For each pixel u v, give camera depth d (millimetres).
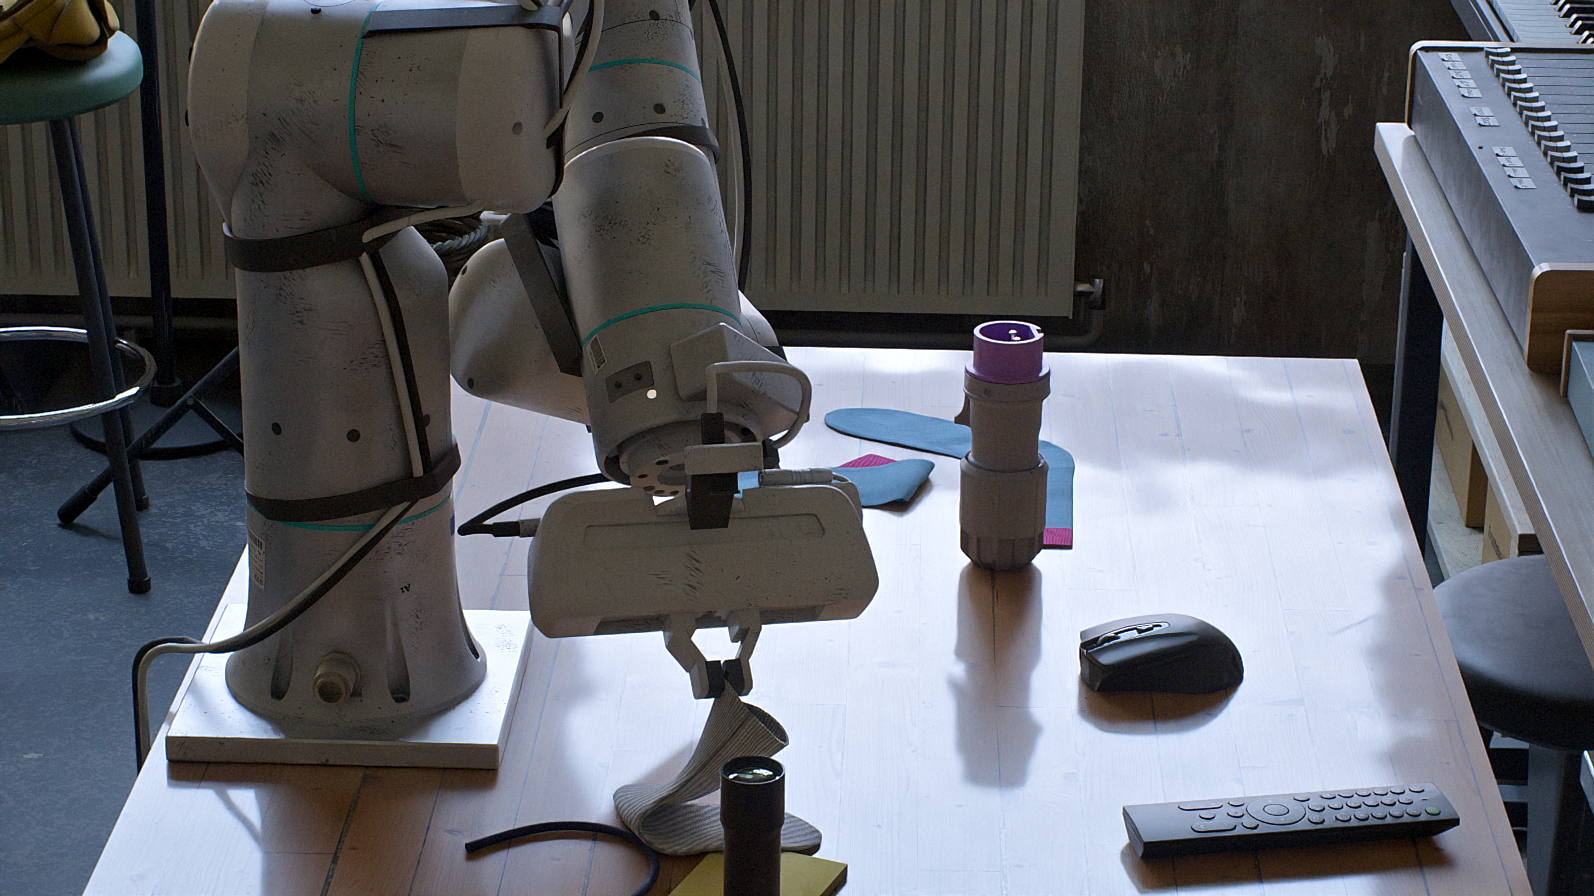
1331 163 4841
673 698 2213
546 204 2313
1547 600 2860
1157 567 2417
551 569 2008
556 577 2008
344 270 2056
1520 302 2688
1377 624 2331
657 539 2041
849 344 4956
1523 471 2475
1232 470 2587
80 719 3831
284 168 2034
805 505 2073
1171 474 2578
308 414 2081
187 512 4383
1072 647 2292
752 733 2010
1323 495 2543
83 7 3921
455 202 2041
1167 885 1991
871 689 2229
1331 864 2017
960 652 2283
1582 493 2425
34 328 4317
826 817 2064
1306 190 4856
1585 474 2458
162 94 4726
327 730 2126
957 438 2635
